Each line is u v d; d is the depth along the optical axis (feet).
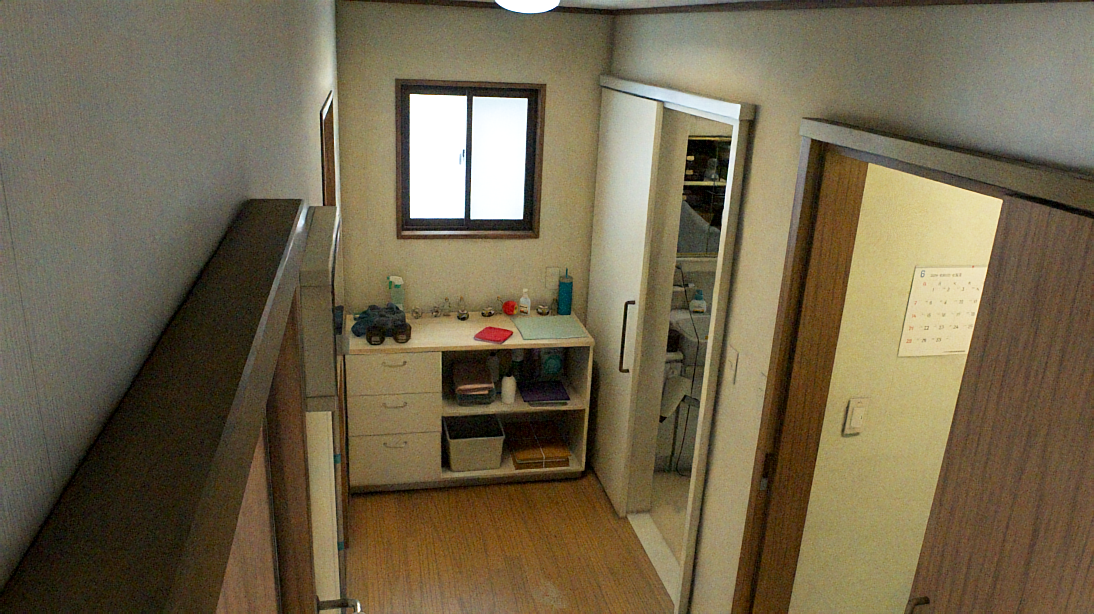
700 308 14.831
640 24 11.980
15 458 0.895
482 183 13.906
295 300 2.757
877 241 7.859
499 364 14.718
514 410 13.437
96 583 0.858
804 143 7.296
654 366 12.491
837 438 8.546
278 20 3.873
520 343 12.964
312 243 4.795
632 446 12.883
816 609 9.305
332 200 10.301
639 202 11.776
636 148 11.846
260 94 3.151
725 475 9.471
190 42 1.873
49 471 0.991
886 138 6.083
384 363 12.530
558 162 13.798
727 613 9.485
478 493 13.642
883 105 6.406
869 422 8.570
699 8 9.773
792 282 7.620
